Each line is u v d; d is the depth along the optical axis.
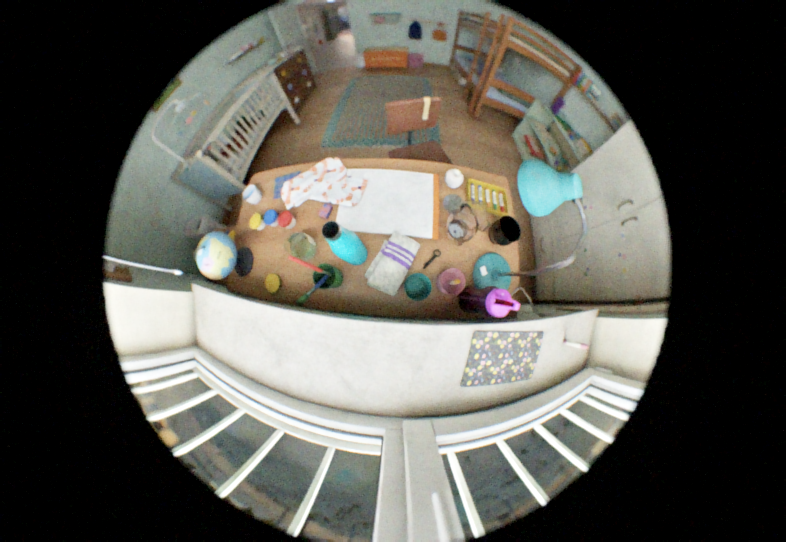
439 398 0.290
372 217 0.557
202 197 0.981
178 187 0.631
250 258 0.559
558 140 0.941
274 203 0.599
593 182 0.458
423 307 0.532
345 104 1.555
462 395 0.288
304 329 0.317
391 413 0.288
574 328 0.287
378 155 1.419
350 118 1.505
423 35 1.014
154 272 0.363
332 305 0.542
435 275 0.543
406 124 0.789
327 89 1.662
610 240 0.399
